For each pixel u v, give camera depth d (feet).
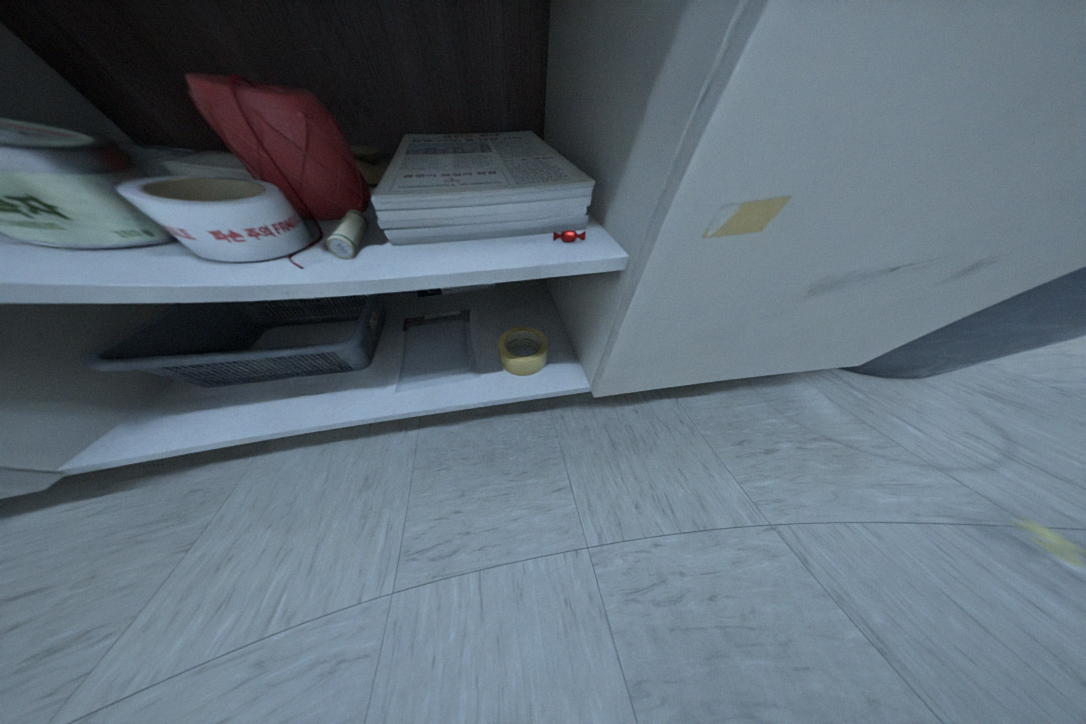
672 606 1.211
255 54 1.640
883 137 0.776
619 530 1.380
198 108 1.063
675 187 0.760
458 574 1.279
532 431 1.764
